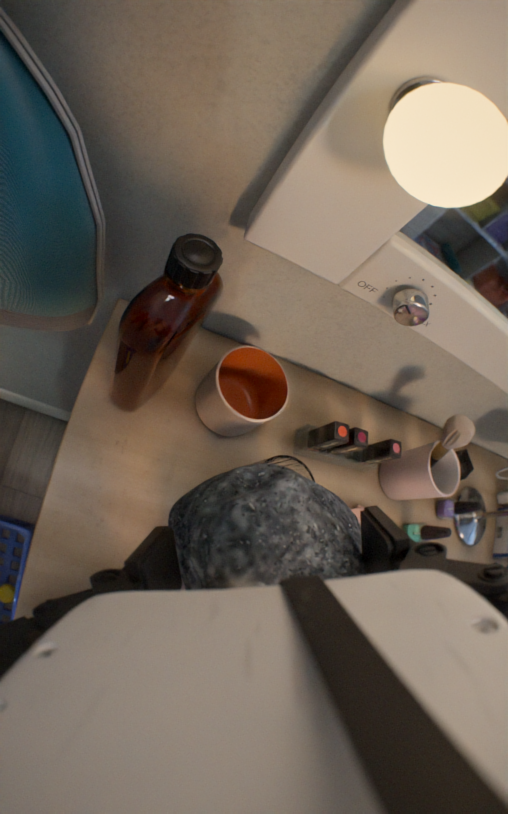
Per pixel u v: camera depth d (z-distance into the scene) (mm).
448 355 373
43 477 954
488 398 436
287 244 243
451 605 52
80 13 118
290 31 126
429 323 283
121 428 353
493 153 90
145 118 194
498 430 522
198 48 143
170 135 205
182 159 224
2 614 775
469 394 440
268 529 117
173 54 148
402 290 248
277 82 159
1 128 130
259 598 70
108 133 206
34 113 140
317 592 67
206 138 205
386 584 67
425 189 118
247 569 113
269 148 205
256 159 215
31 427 982
